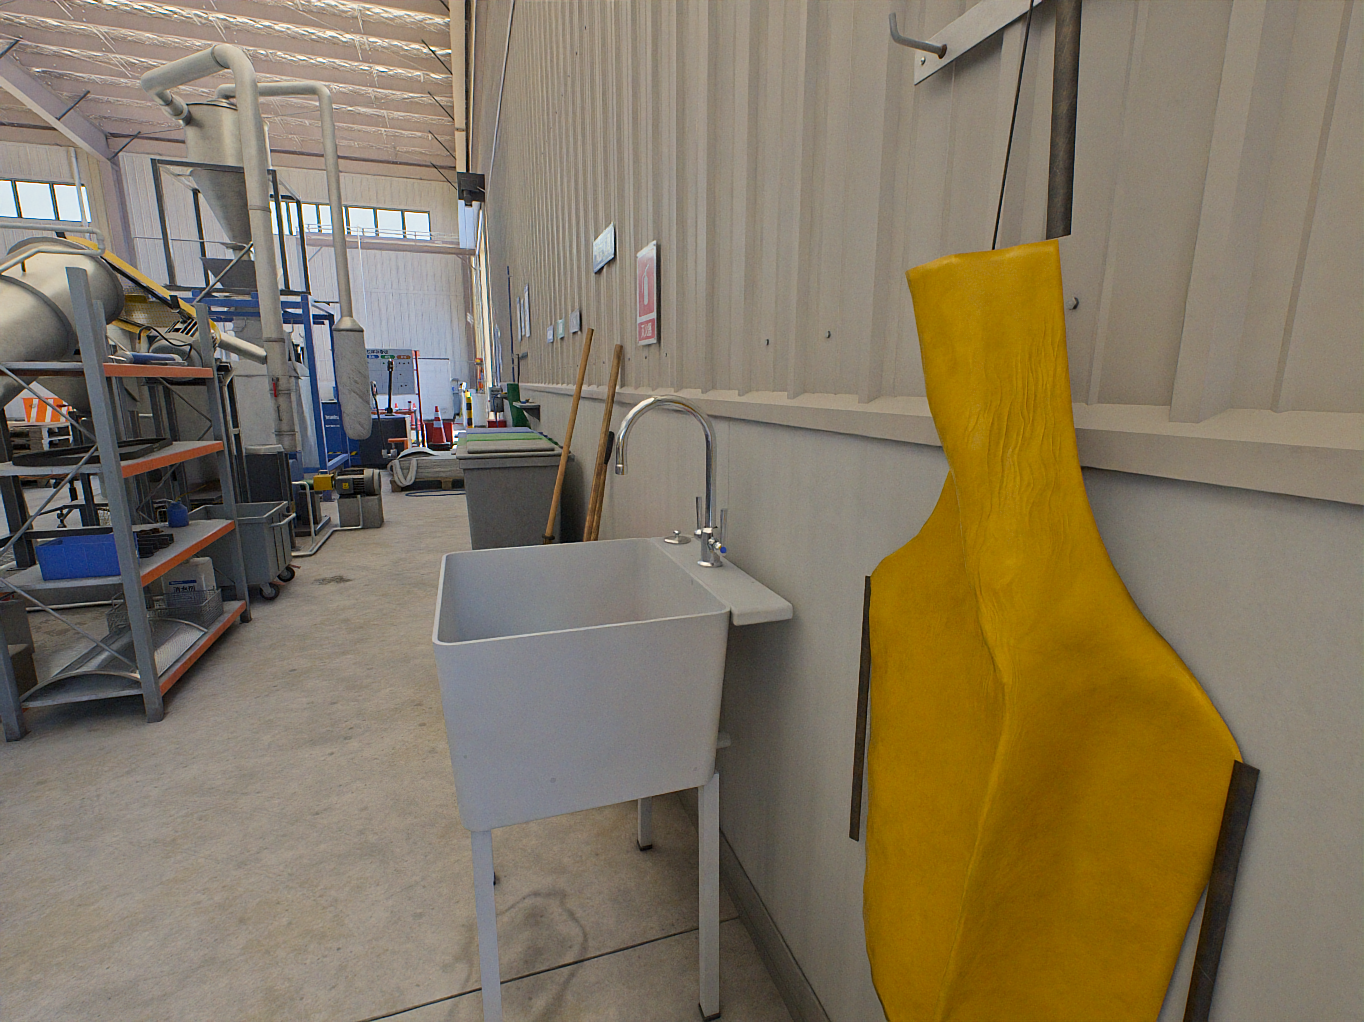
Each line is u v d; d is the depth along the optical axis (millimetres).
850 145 950
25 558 3537
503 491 3094
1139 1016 578
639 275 2030
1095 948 601
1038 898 610
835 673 1055
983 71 707
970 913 588
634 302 2122
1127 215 566
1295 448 439
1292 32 448
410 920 1511
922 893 790
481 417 16604
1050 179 534
